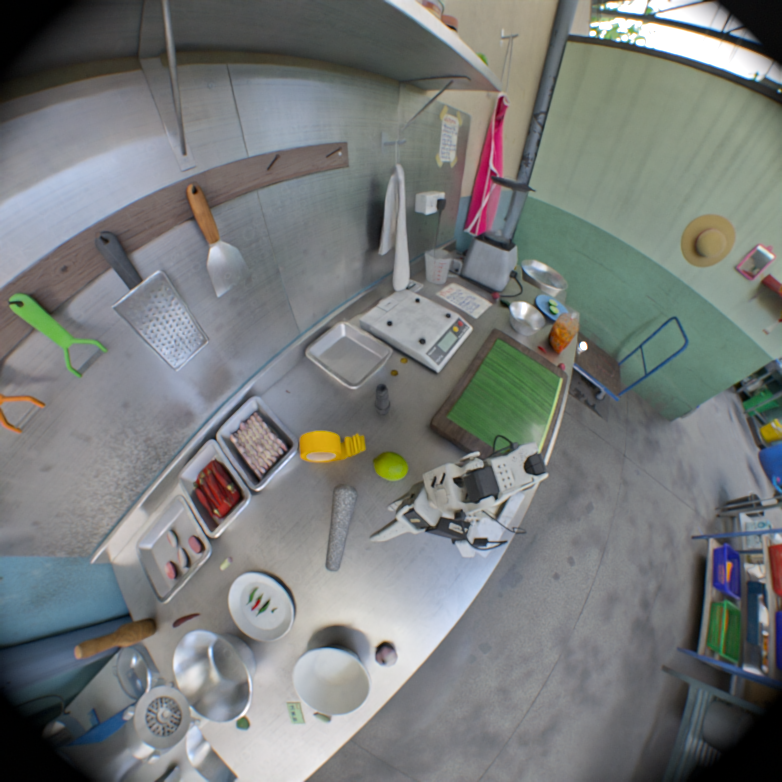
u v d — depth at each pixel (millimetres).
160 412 329
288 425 521
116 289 178
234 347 439
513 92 536
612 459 1212
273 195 309
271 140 230
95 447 212
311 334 607
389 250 695
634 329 1275
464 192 820
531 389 549
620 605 641
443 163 591
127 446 275
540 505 1099
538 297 820
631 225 862
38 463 120
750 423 1176
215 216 252
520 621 721
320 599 311
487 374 573
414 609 306
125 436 267
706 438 1193
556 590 791
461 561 361
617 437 1307
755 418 1245
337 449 435
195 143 154
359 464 477
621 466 1172
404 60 180
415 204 636
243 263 316
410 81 266
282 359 563
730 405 1419
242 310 410
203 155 174
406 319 664
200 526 337
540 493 1141
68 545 162
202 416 436
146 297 206
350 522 408
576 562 865
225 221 272
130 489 297
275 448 464
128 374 244
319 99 223
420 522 252
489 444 471
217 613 256
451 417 508
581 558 872
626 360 1475
